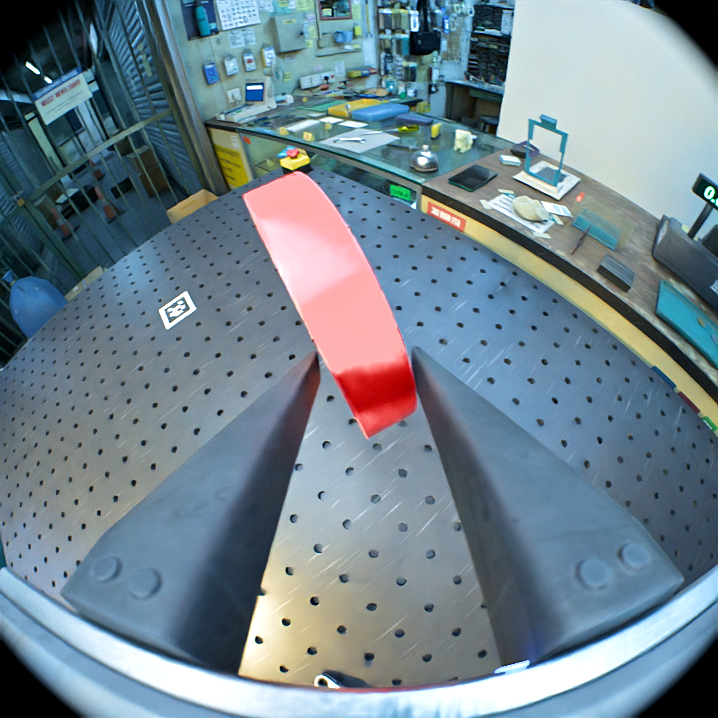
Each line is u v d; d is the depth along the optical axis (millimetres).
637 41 363
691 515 271
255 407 73
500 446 51
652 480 322
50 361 540
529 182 664
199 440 424
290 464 72
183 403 460
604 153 746
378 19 1494
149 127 2401
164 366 503
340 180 816
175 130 1723
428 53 1839
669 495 302
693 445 336
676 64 318
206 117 1414
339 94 1680
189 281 625
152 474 394
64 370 520
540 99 787
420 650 256
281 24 1173
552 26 529
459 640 258
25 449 411
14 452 406
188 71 1126
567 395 420
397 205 719
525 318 505
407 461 392
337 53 1594
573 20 461
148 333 551
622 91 534
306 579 316
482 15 1767
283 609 294
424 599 293
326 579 315
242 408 450
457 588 296
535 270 591
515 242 583
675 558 244
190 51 1039
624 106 567
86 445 420
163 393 472
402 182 726
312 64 1564
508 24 1686
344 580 323
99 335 566
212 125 1329
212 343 522
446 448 70
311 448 411
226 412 447
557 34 542
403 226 666
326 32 1414
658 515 291
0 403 481
